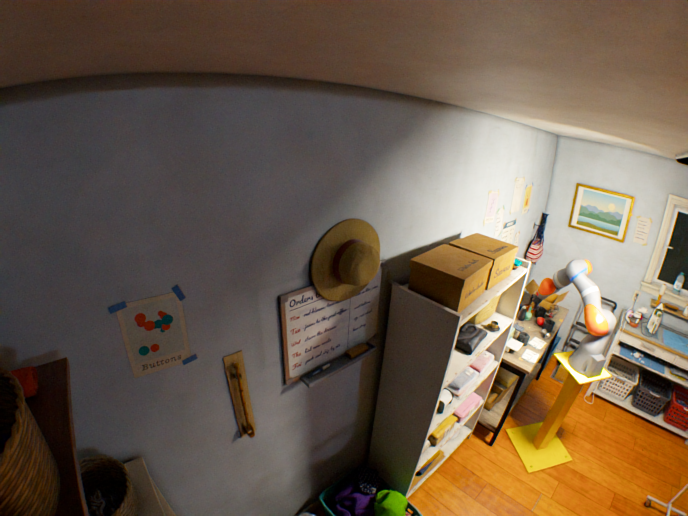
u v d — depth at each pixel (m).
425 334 1.388
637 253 2.456
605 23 0.221
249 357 1.109
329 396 1.507
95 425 0.774
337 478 1.838
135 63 0.519
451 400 1.719
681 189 2.000
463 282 1.242
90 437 0.768
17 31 0.215
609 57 0.313
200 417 1.037
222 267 0.938
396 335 1.532
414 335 1.441
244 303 1.029
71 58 0.386
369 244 1.311
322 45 0.500
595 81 0.459
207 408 1.048
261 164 0.919
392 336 1.555
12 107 0.454
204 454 1.096
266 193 0.961
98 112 0.590
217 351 1.011
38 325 0.615
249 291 1.029
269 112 0.879
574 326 3.109
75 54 0.371
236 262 0.965
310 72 0.786
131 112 0.641
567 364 1.902
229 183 0.872
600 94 0.552
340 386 1.540
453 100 1.242
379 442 1.849
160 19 0.310
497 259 1.466
